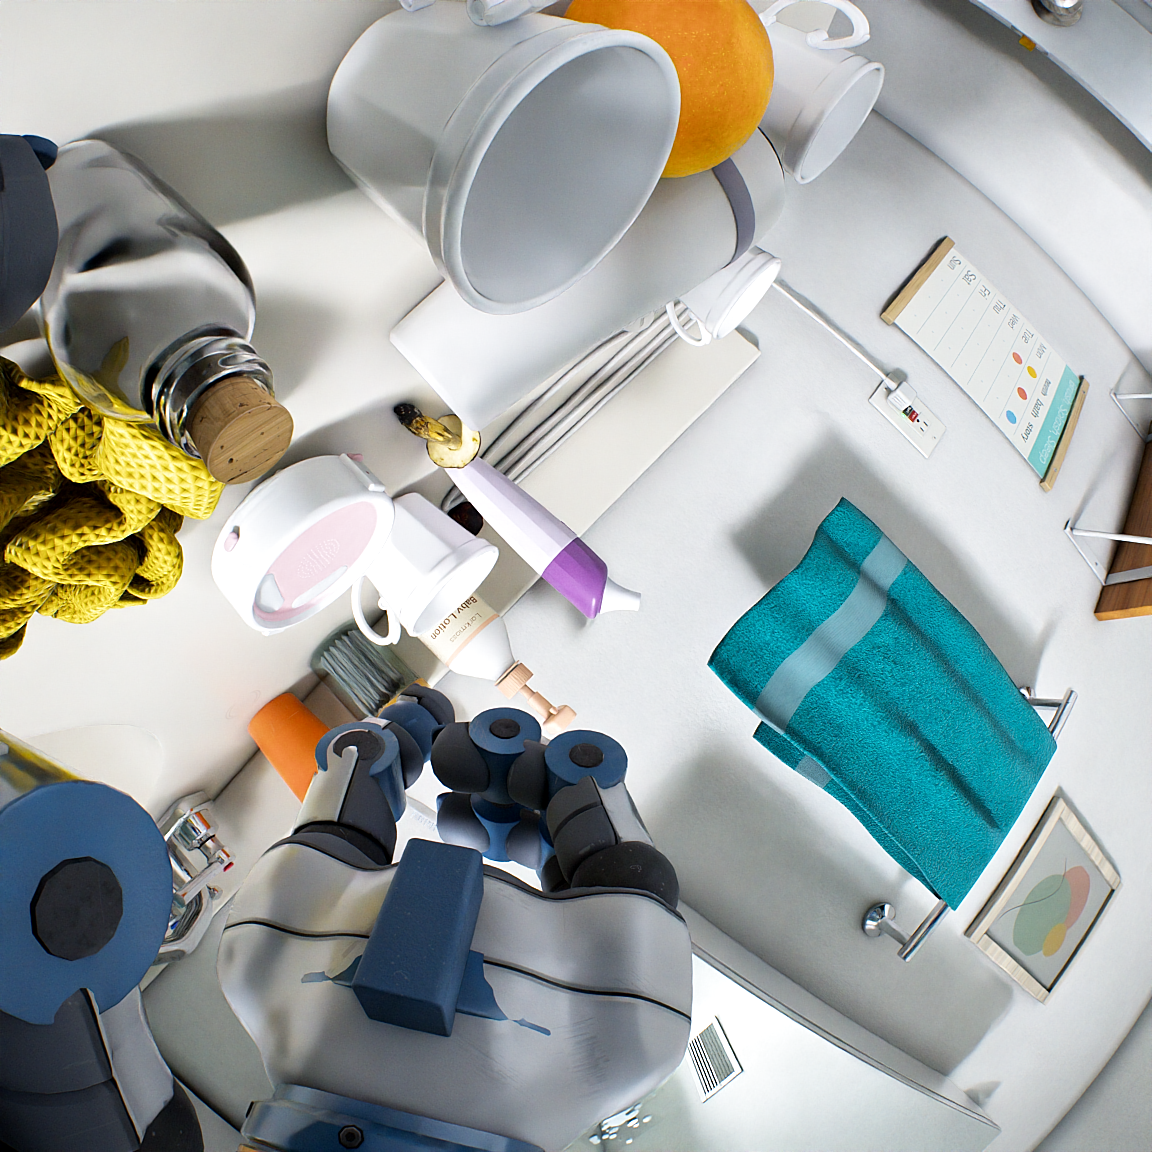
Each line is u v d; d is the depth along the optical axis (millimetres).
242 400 63
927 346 641
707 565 570
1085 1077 433
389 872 94
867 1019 474
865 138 742
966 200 733
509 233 156
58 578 115
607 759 137
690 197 189
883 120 764
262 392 67
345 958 73
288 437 74
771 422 606
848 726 461
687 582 565
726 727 539
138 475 116
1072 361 677
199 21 63
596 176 148
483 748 138
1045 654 574
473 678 535
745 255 349
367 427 263
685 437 596
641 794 522
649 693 542
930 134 730
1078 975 481
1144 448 661
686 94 124
